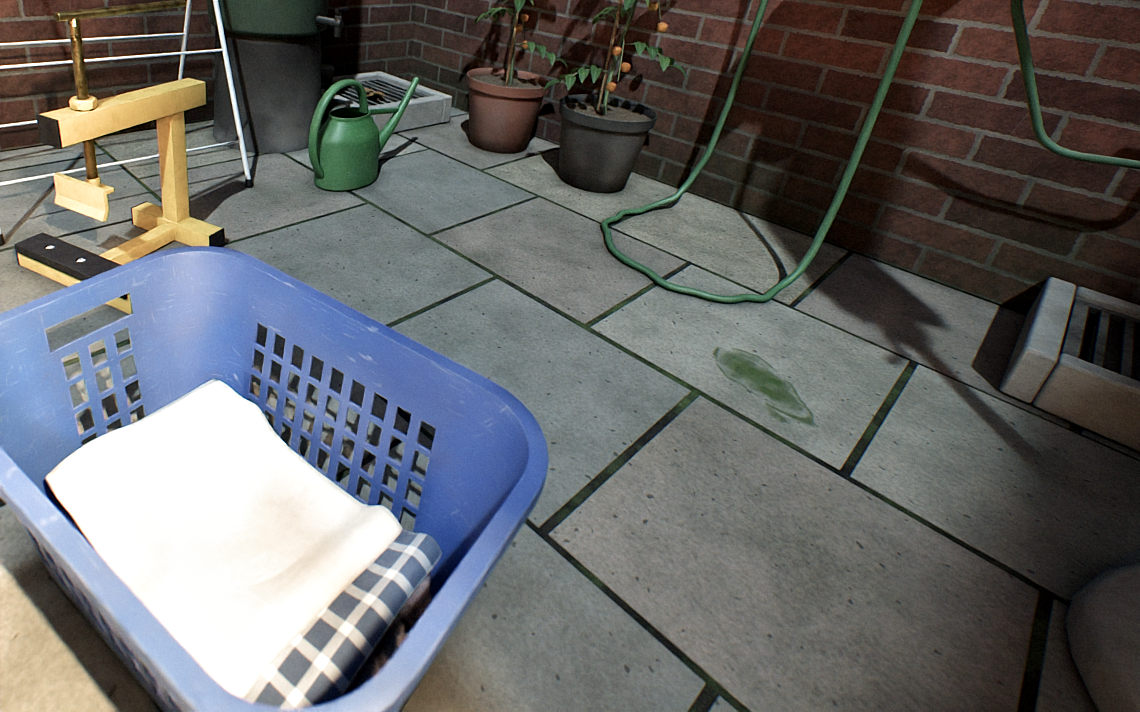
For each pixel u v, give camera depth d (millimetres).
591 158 1842
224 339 904
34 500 506
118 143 1958
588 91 2148
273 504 735
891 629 738
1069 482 971
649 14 1936
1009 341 1322
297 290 811
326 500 738
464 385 681
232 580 637
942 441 1032
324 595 620
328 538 687
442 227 1602
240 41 1864
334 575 636
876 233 1613
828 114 1639
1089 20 1269
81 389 989
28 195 1585
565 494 878
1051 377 1102
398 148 2114
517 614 720
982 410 1112
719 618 734
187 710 392
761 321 1318
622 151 1819
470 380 678
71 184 1187
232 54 1888
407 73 2787
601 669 673
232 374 911
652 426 1016
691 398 1085
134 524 709
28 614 679
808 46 1641
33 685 620
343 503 735
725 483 917
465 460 692
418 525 747
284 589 619
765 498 898
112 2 1886
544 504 860
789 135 1717
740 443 993
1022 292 1428
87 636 664
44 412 762
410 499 850
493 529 514
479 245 1528
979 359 1254
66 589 674
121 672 636
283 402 857
